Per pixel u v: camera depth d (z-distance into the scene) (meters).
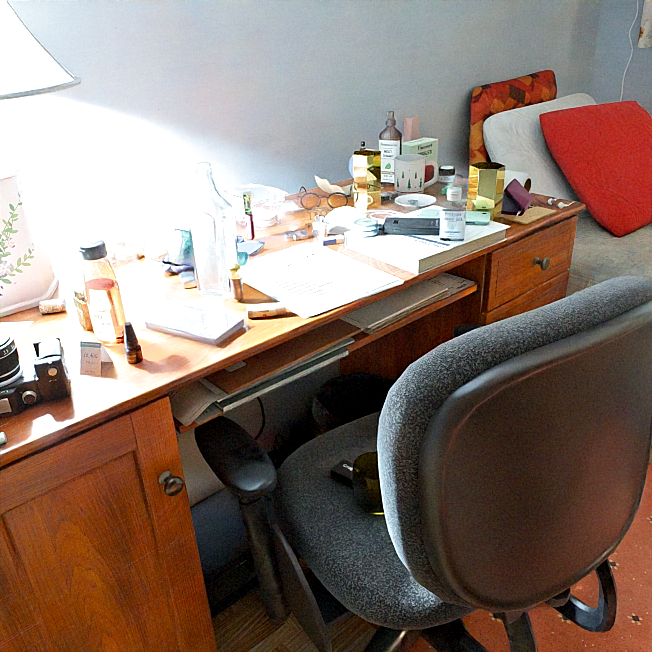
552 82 2.387
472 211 1.384
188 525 1.014
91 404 0.841
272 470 0.976
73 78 1.031
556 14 2.409
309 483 1.147
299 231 1.395
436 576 0.770
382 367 1.768
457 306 1.474
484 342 0.669
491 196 1.371
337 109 1.848
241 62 1.589
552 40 2.447
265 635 1.351
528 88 2.287
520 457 0.712
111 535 0.926
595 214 2.008
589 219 2.160
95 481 0.876
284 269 1.219
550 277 1.560
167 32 1.439
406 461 0.700
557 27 2.441
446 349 0.675
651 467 1.760
